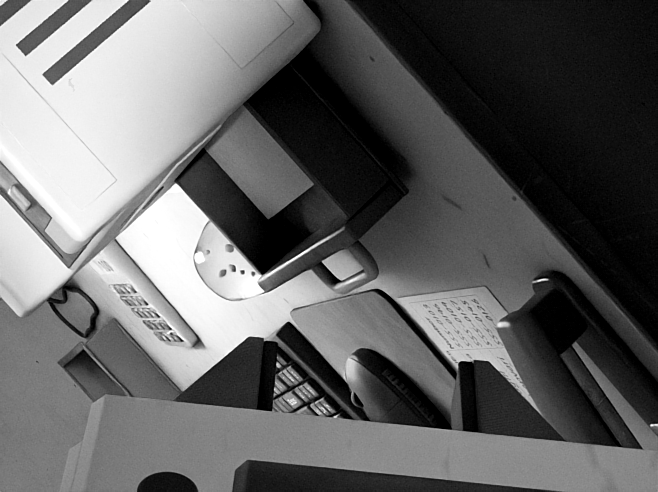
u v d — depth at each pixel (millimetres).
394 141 1004
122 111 912
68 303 2173
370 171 1000
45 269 1189
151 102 916
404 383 1292
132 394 2007
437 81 924
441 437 185
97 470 175
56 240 936
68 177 900
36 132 899
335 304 1304
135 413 184
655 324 937
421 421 1289
